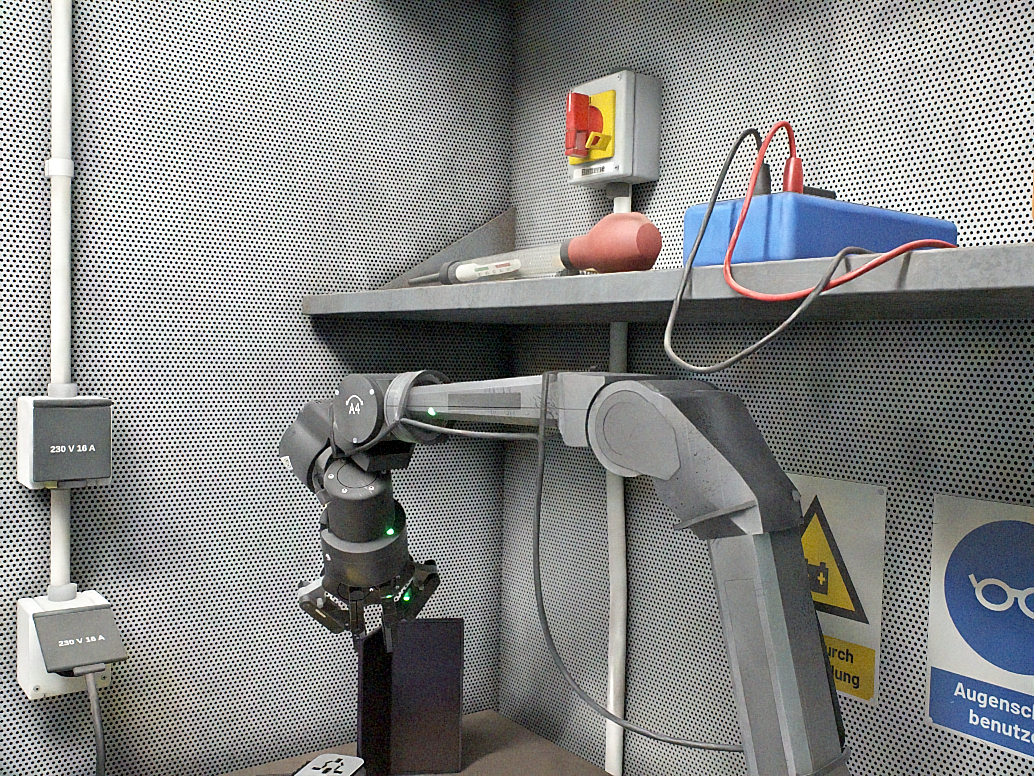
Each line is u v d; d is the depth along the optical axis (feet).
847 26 2.616
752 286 1.762
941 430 2.412
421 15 3.564
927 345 2.440
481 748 3.471
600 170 3.163
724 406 1.976
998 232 2.295
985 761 2.330
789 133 1.912
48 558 2.906
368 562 2.710
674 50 3.127
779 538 1.828
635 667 3.295
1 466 2.819
